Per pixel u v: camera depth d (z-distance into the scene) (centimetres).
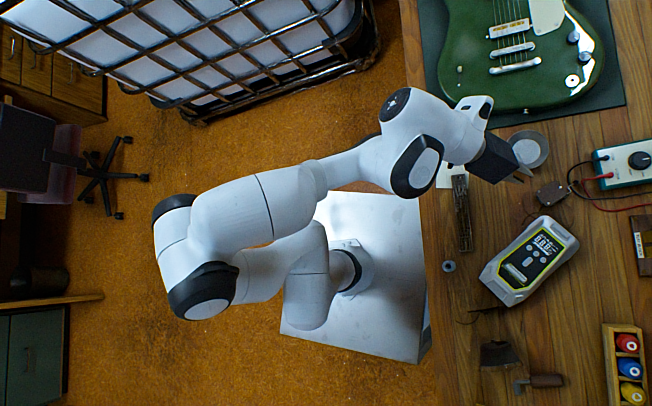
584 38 84.7
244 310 218.9
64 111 257.5
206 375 223.5
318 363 199.1
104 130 278.4
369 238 123.5
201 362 225.8
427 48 102.3
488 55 92.0
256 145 228.2
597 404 80.9
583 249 84.9
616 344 76.3
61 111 257.2
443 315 94.2
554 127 89.7
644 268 79.4
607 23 87.3
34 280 251.3
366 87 206.1
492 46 91.9
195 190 241.5
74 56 161.8
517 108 89.0
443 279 95.1
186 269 60.5
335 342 123.9
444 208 96.9
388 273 120.0
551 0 87.9
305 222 63.1
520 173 91.3
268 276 79.9
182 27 158.3
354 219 126.1
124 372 246.6
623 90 85.5
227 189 59.7
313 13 159.8
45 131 200.5
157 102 216.0
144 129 263.7
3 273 272.4
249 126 231.6
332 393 194.6
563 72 85.6
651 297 79.5
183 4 143.7
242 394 213.5
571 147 87.9
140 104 267.7
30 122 193.4
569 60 85.4
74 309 269.7
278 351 208.2
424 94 65.6
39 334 245.5
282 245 86.8
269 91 214.4
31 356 240.0
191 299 59.4
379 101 202.4
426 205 98.7
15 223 282.7
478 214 93.8
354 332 121.9
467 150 70.1
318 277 89.3
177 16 151.9
